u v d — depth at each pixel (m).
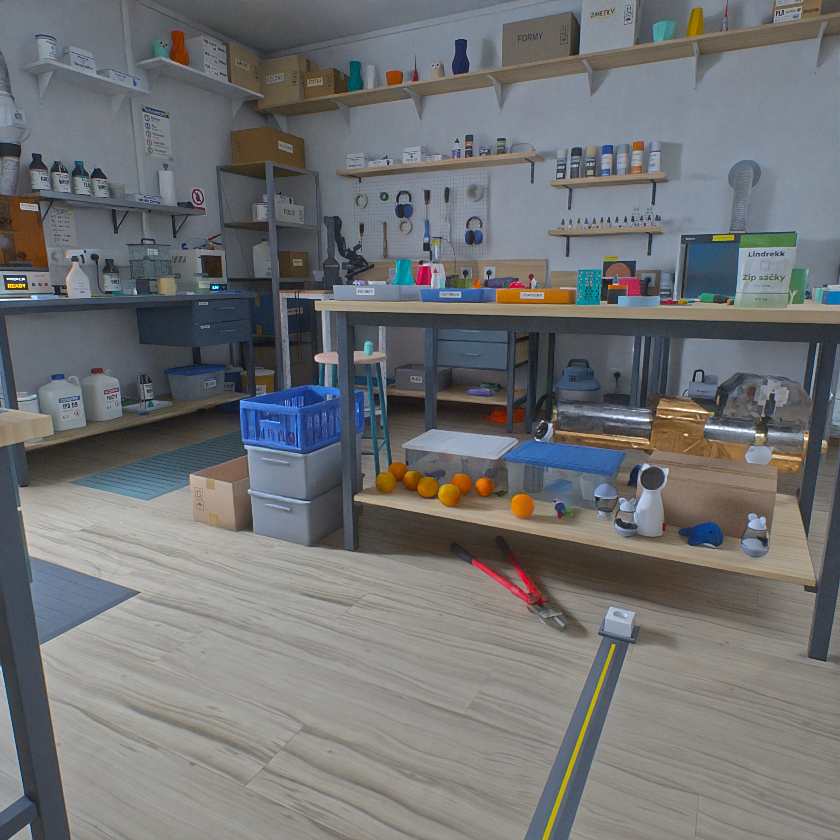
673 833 1.102
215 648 1.657
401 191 4.473
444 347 4.004
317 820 1.130
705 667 1.572
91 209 3.710
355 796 1.182
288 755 1.284
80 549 2.264
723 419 2.724
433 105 4.313
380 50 4.407
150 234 4.094
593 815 1.140
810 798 1.176
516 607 1.860
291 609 1.851
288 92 4.507
